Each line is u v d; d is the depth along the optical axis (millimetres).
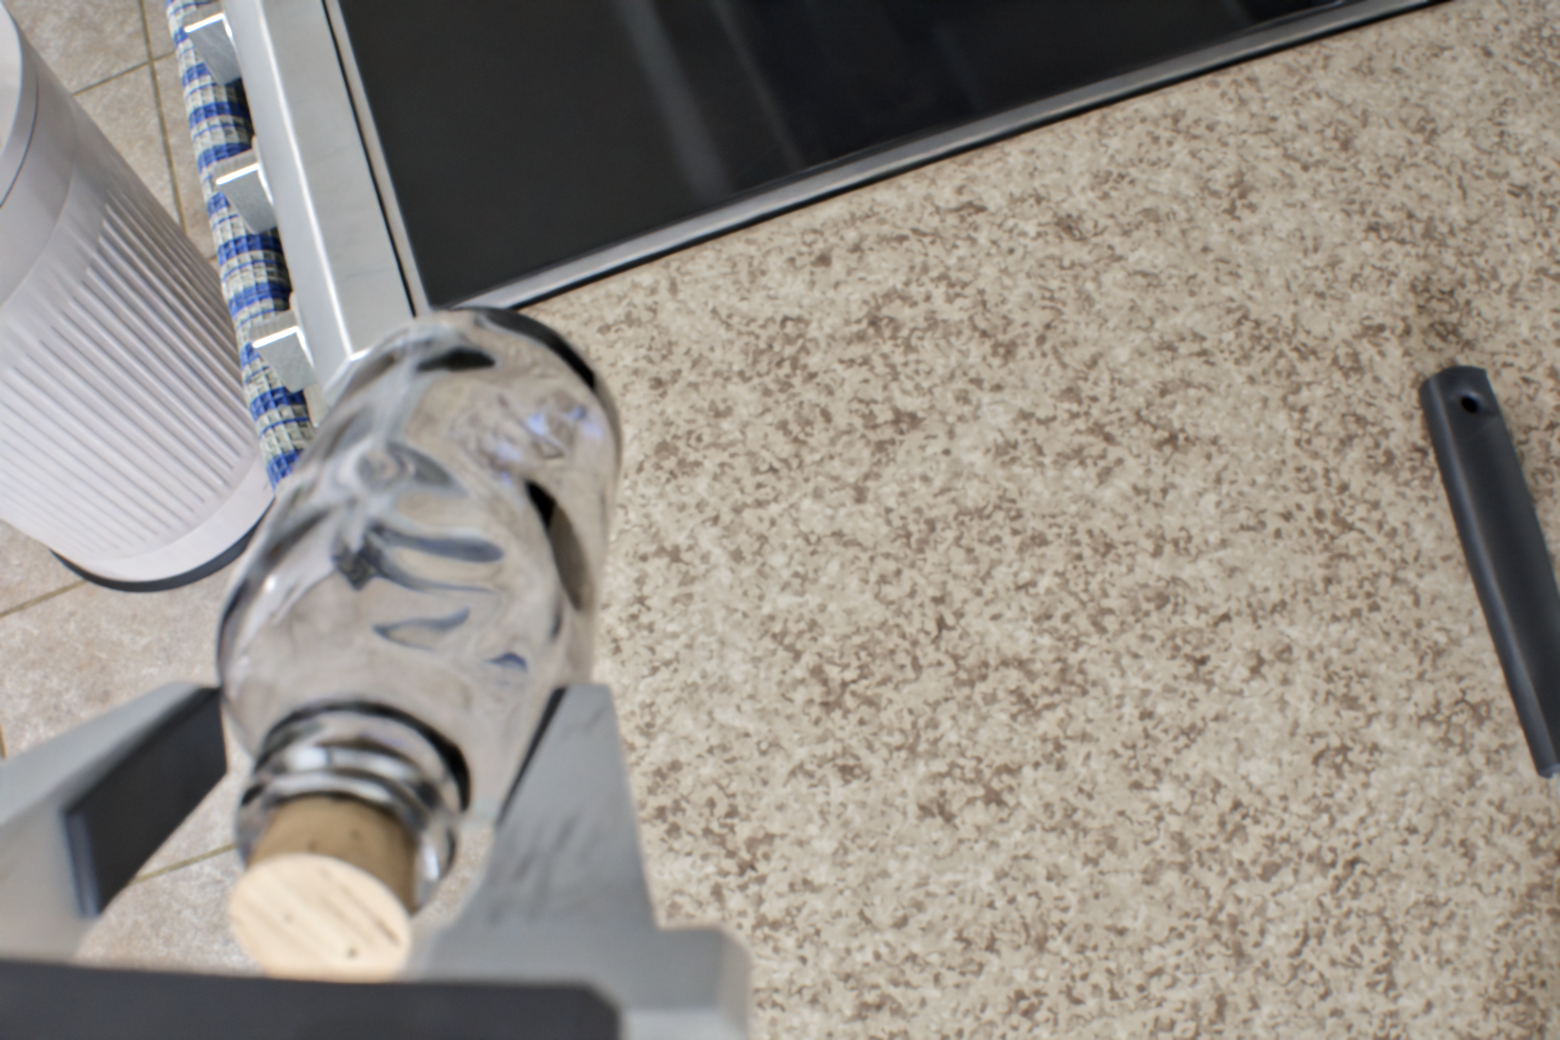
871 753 387
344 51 486
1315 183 436
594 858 93
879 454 416
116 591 1407
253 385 607
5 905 96
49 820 104
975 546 404
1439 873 363
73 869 106
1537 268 421
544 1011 56
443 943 75
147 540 1303
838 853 378
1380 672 383
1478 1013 349
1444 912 359
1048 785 380
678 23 471
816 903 374
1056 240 435
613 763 112
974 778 382
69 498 1178
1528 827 365
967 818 379
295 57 483
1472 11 456
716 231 450
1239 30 456
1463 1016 350
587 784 107
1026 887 372
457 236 449
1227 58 459
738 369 428
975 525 406
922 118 451
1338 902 363
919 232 440
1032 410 417
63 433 1090
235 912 109
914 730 388
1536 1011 348
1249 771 377
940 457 414
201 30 550
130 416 1142
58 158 957
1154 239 433
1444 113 442
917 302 431
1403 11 465
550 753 115
